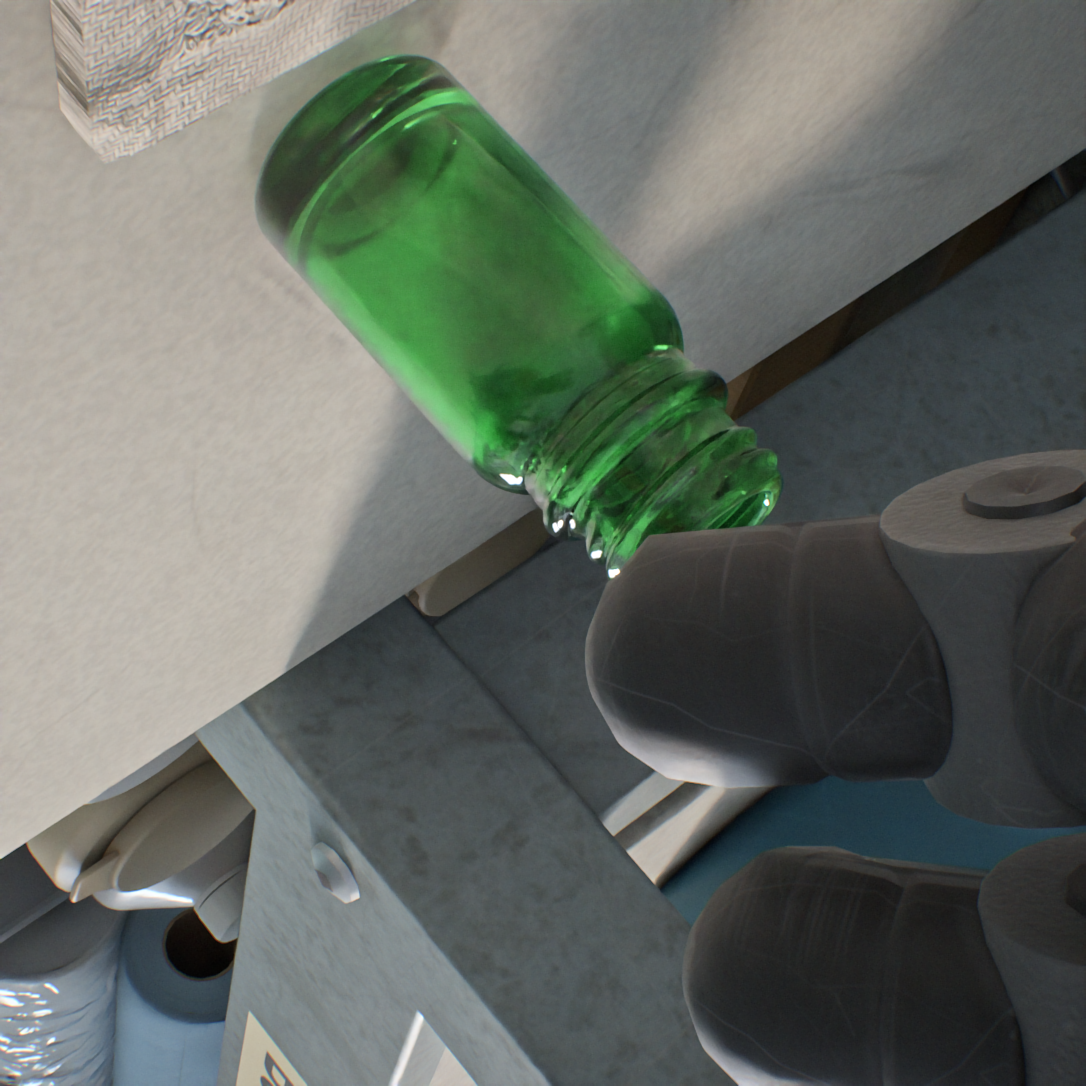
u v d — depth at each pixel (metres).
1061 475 0.093
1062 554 0.087
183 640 0.267
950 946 0.093
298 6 0.171
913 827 0.390
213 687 0.286
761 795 0.394
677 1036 0.297
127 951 1.185
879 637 0.092
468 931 0.300
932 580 0.090
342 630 0.303
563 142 0.232
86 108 0.163
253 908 0.368
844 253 0.326
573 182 0.242
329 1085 0.391
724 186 0.273
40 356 0.194
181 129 0.174
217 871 0.987
